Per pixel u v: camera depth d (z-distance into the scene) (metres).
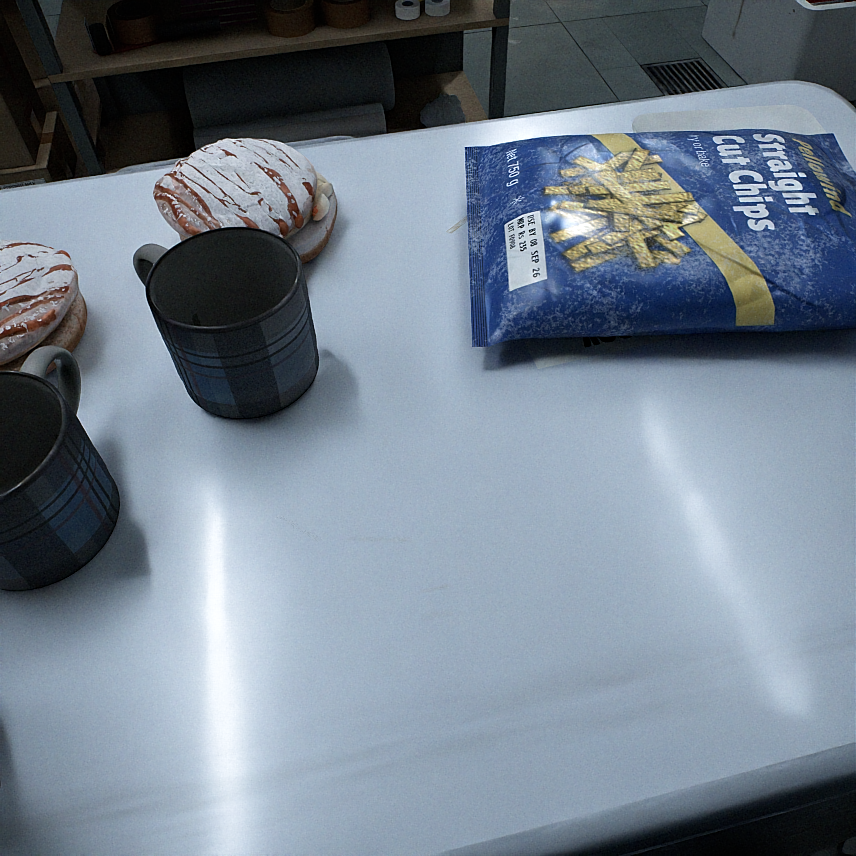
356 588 0.396
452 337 0.508
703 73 2.417
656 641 0.376
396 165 0.633
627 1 2.746
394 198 0.605
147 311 0.529
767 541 0.409
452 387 0.481
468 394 0.477
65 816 0.331
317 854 0.320
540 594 0.393
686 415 0.464
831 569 0.398
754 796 0.334
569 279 0.476
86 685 0.367
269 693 0.363
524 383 0.482
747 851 0.582
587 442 0.452
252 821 0.329
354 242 0.571
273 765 0.343
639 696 0.359
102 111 2.213
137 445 0.457
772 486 0.431
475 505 0.427
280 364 0.439
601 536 0.413
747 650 0.372
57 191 0.620
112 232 0.585
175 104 1.944
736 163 0.537
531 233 0.503
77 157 1.929
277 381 0.446
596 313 0.471
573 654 0.373
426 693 0.362
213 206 0.512
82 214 0.600
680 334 0.487
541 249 0.492
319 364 0.495
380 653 0.375
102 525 0.406
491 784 0.337
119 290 0.543
